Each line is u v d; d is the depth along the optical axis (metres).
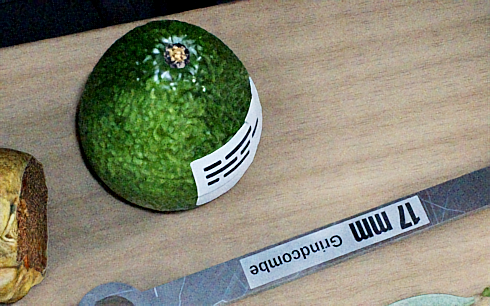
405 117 0.439
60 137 0.428
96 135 0.365
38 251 0.393
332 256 0.407
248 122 0.372
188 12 0.453
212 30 0.450
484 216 0.425
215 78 0.346
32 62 0.439
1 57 0.440
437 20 0.457
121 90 0.347
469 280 0.415
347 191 0.426
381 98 0.442
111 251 0.411
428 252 0.418
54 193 0.419
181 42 0.342
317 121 0.437
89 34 0.446
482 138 0.438
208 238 0.415
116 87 0.349
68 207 0.417
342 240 0.409
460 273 0.416
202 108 0.347
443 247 0.419
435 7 0.460
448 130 0.438
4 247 0.364
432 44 0.453
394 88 0.444
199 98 0.344
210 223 0.418
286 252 0.406
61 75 0.438
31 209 0.385
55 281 0.406
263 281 0.401
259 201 0.422
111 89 0.352
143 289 0.406
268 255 0.405
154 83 0.337
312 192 0.425
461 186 0.421
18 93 0.434
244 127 0.369
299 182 0.426
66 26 1.452
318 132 0.435
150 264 0.410
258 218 0.420
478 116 0.441
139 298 0.394
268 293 0.408
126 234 0.414
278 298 0.408
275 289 0.409
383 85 0.444
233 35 0.449
